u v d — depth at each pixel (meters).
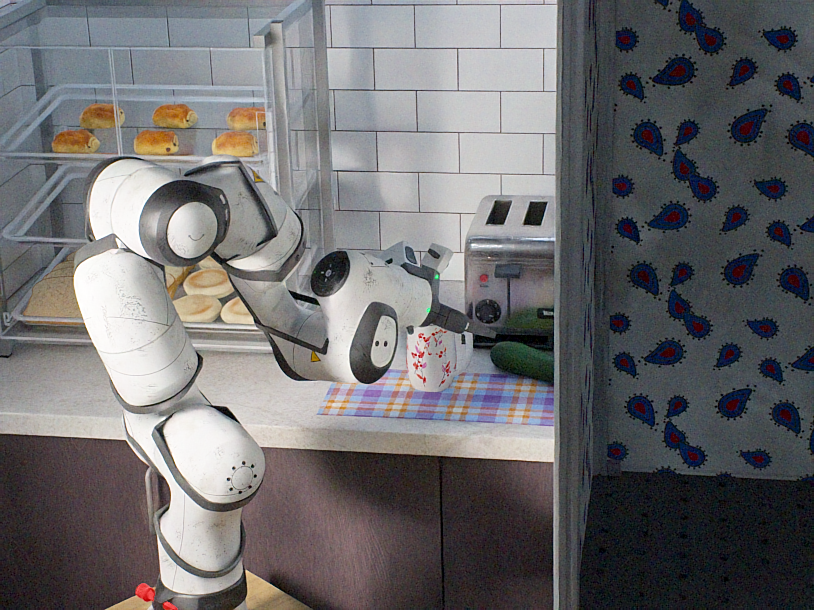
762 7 2.086
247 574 2.488
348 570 2.637
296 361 2.282
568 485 1.698
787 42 2.096
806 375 2.253
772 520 2.209
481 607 2.615
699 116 2.151
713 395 2.289
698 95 2.141
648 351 2.283
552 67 2.915
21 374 2.758
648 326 2.270
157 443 2.101
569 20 1.519
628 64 2.143
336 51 2.979
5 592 2.780
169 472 2.096
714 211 2.193
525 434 2.472
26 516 2.716
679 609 2.011
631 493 2.292
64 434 2.610
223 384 2.688
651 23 2.119
